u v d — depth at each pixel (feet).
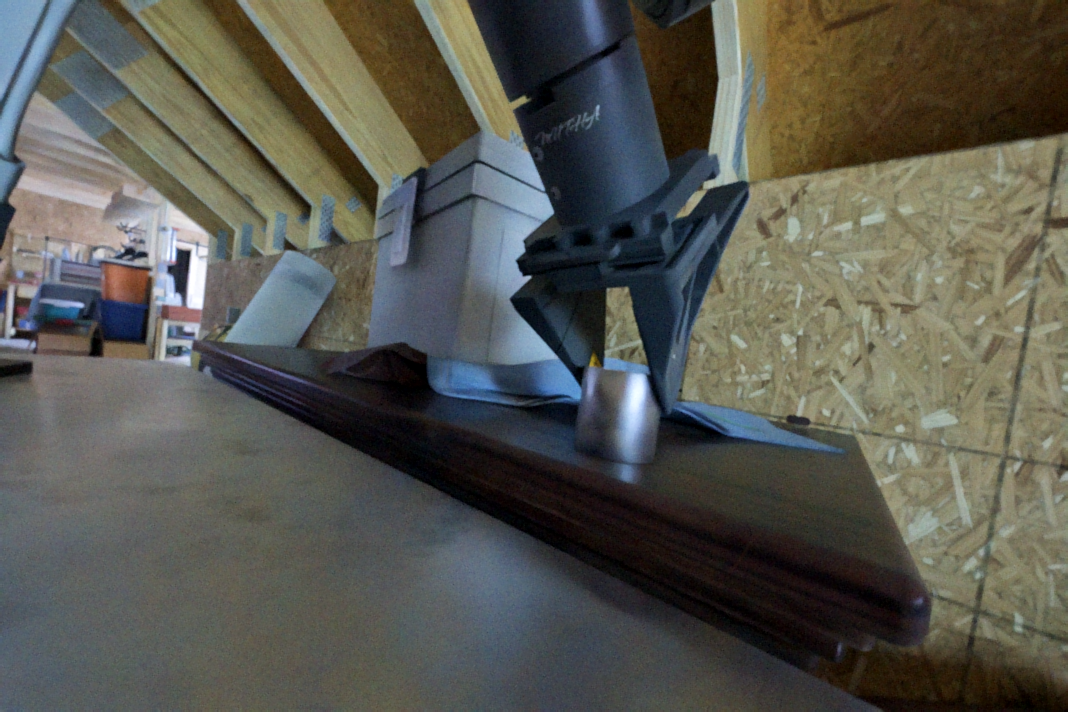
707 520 0.462
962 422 1.701
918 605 0.349
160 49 5.972
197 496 0.528
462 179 1.520
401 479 0.690
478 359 1.560
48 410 0.818
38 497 0.473
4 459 0.563
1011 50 2.313
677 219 0.590
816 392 2.025
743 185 0.635
